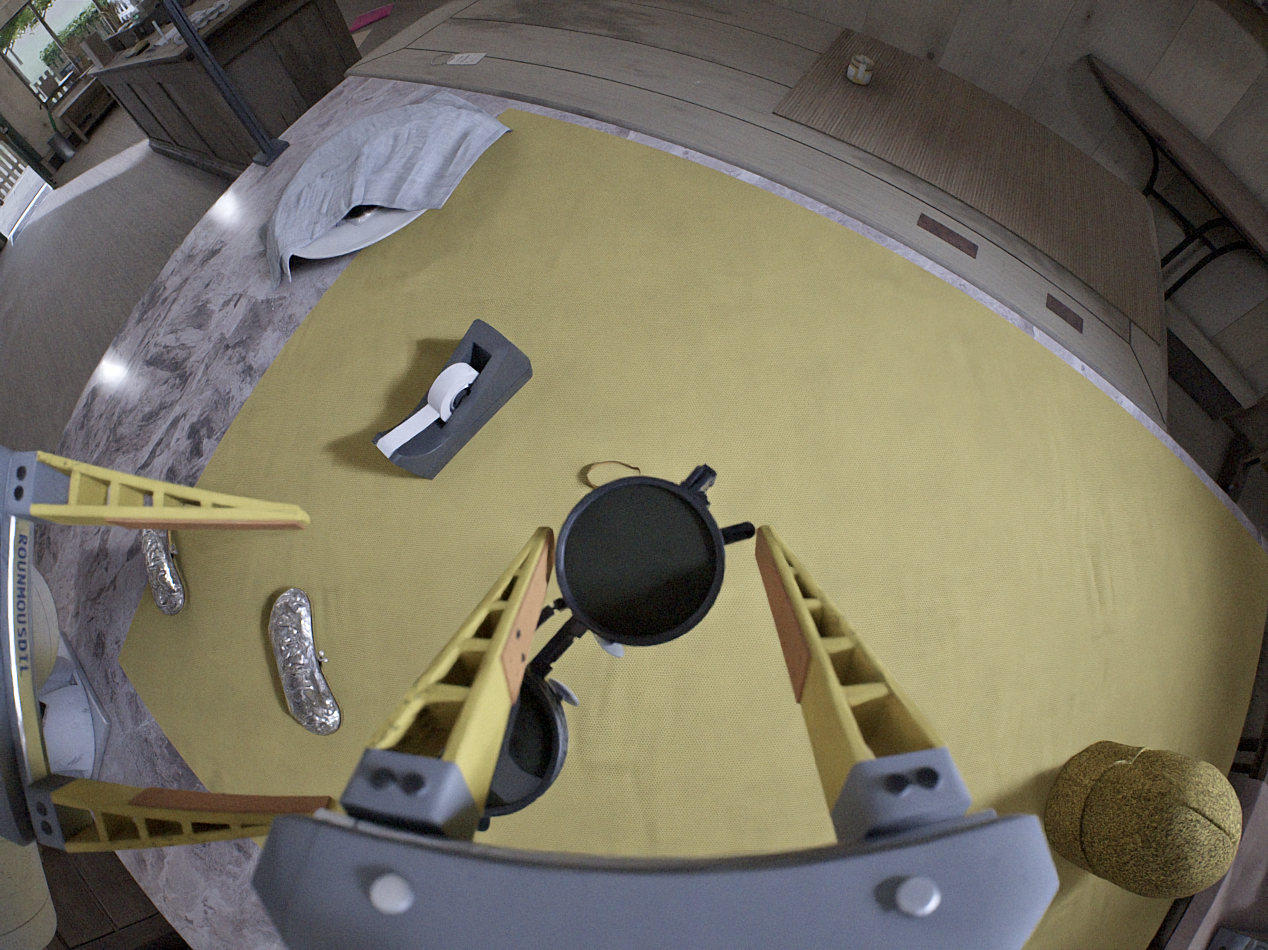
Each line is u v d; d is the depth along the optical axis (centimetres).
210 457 49.1
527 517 45.4
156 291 59.1
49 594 18.0
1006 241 60.4
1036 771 35.3
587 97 71.3
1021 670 38.7
